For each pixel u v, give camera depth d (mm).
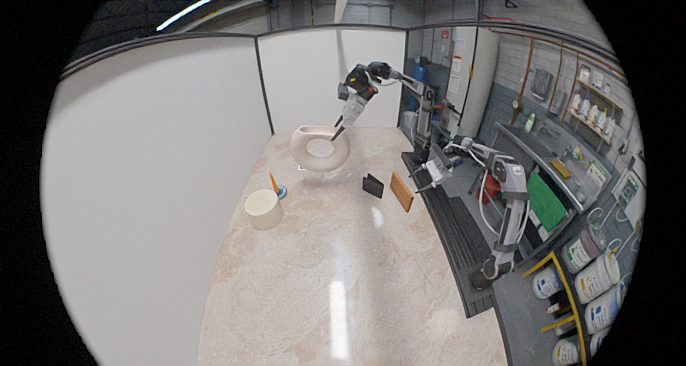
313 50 970
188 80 407
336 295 509
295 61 1010
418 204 786
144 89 233
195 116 485
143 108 247
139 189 260
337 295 509
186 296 359
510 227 326
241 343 359
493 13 1008
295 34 878
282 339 391
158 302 241
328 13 2595
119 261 161
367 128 1384
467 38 1199
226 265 565
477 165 2206
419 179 854
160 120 321
